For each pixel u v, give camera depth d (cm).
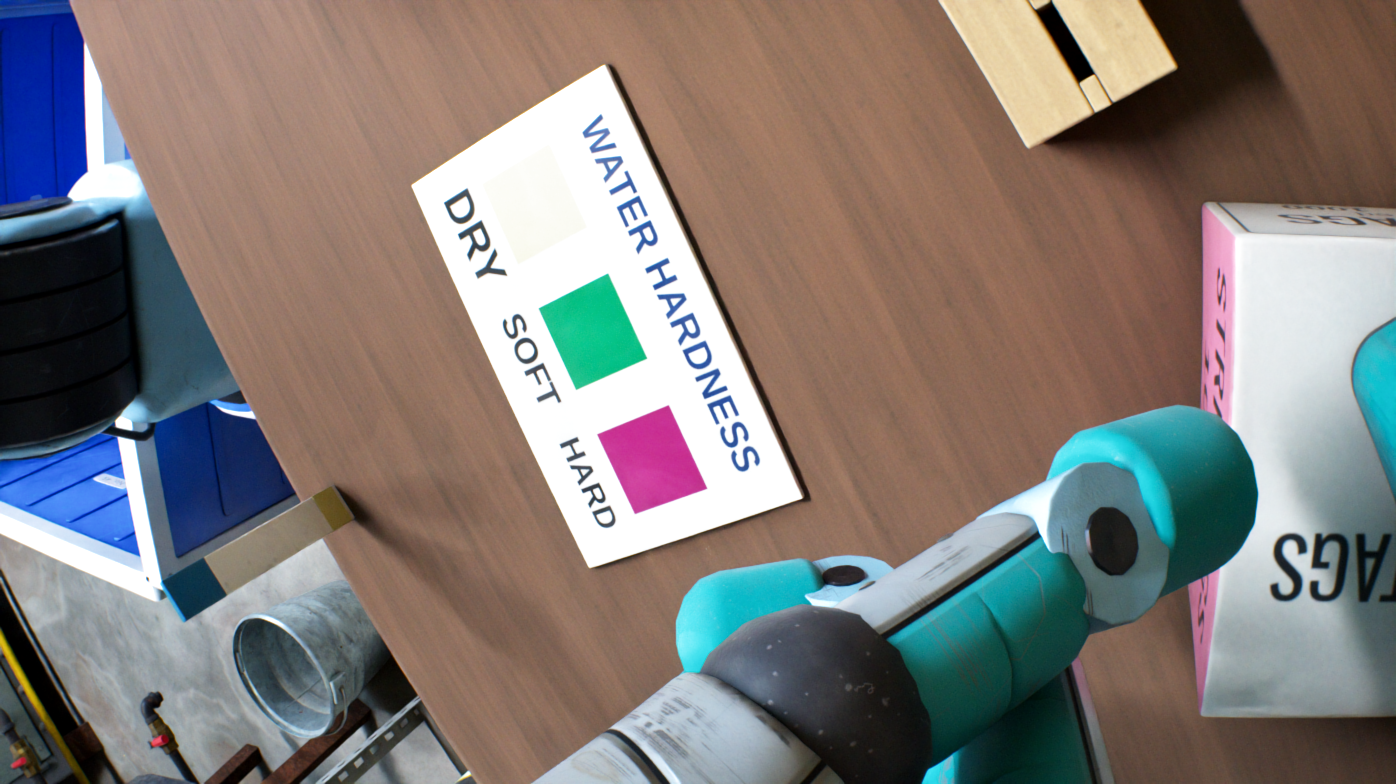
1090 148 21.4
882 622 10.5
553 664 31.5
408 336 29.9
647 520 28.3
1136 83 17.9
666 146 25.2
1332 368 15.3
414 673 34.1
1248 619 17.1
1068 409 23.3
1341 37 18.2
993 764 11.2
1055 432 23.6
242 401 64.2
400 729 146.9
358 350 30.8
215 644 184.4
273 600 172.2
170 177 32.1
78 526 84.0
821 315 25.0
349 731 165.3
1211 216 18.8
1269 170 19.9
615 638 30.2
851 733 9.6
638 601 29.5
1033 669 10.8
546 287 27.4
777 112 23.9
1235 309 15.8
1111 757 25.4
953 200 22.9
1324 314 15.1
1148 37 17.5
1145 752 24.9
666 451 27.5
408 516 31.9
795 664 9.8
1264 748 23.6
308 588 167.2
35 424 44.2
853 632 10.2
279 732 184.6
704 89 24.3
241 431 82.8
